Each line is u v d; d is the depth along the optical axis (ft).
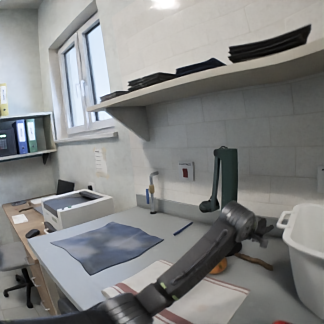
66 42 6.511
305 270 0.956
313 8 1.360
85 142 5.709
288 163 1.701
